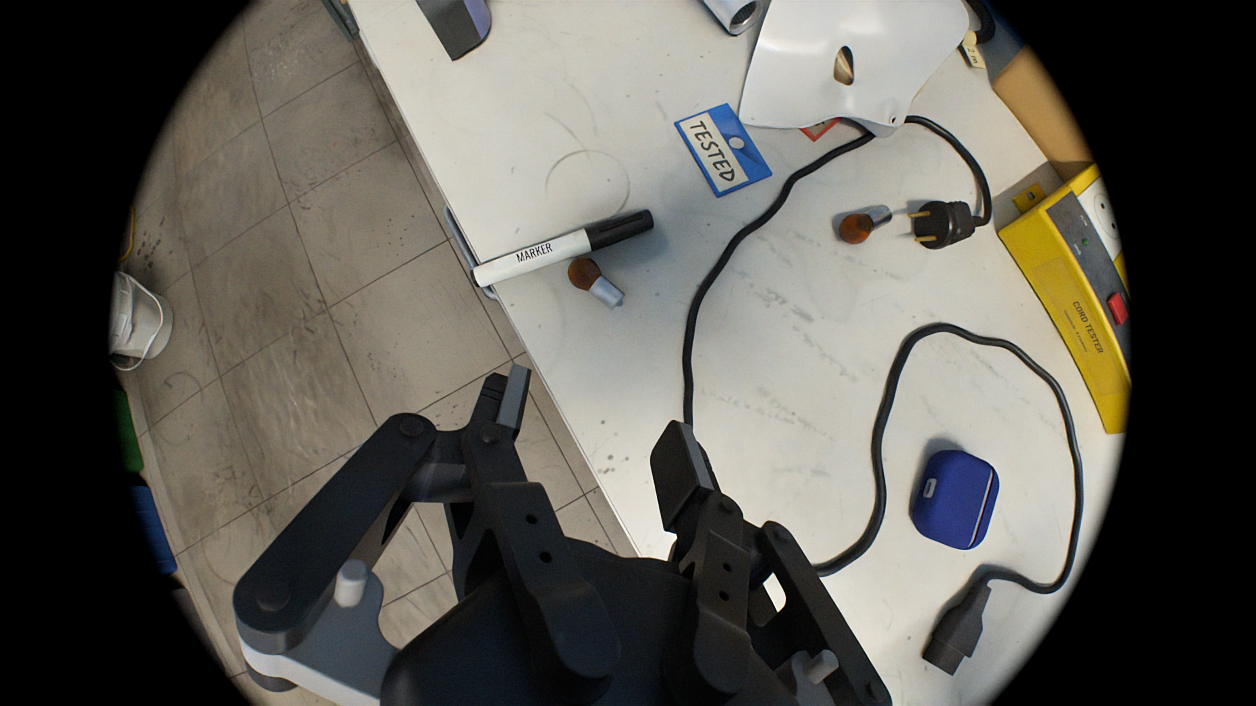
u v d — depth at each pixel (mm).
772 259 329
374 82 1360
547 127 352
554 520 92
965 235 303
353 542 73
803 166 343
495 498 90
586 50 367
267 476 1128
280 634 55
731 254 325
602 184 342
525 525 87
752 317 321
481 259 332
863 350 315
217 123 1355
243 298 1226
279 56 1402
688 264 329
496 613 75
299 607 59
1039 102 321
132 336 1057
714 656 76
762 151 346
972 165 339
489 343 1191
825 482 299
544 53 367
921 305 321
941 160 345
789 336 318
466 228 336
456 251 1241
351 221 1265
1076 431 301
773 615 127
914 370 312
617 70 362
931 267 327
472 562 98
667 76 361
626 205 338
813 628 105
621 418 308
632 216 314
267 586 58
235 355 1193
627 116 353
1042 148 344
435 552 1092
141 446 1143
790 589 115
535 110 355
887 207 319
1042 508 291
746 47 366
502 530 86
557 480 1123
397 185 1284
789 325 319
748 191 340
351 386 1172
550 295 326
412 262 1237
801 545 291
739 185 337
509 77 362
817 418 307
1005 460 299
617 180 342
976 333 317
